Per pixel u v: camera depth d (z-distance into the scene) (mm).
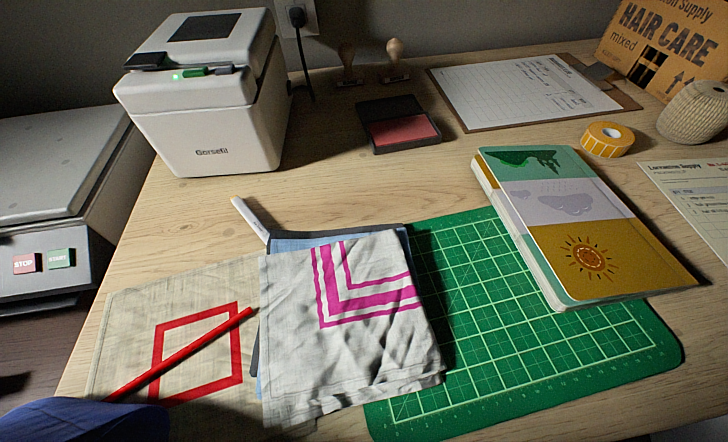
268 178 436
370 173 433
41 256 405
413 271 315
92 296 498
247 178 438
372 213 388
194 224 389
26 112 624
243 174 443
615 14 565
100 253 424
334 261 328
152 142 382
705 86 412
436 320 298
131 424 251
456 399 255
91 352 294
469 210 381
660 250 320
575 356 272
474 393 258
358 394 257
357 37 616
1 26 503
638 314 293
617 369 264
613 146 418
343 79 570
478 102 527
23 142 483
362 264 324
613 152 424
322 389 259
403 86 578
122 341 299
